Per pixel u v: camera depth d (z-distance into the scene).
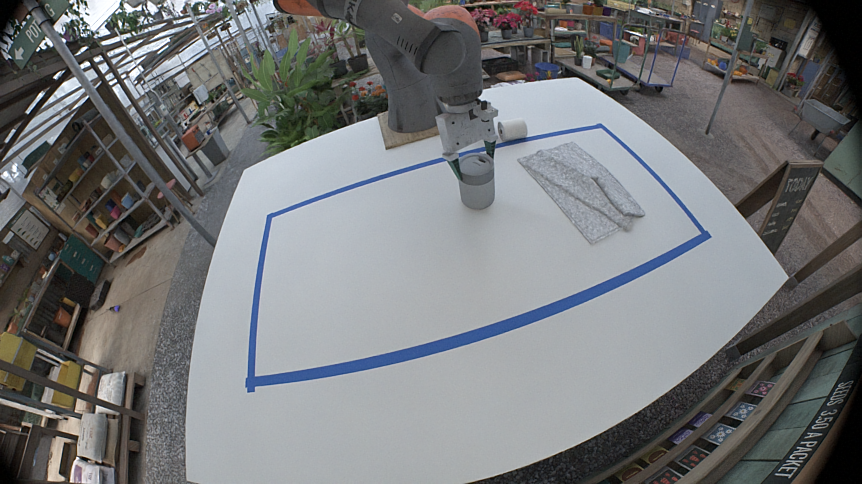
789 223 0.657
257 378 0.543
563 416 0.386
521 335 0.496
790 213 0.619
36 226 1.705
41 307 1.658
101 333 1.872
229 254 0.828
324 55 2.163
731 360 0.736
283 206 0.907
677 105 2.123
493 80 2.928
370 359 0.531
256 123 2.209
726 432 0.316
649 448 0.517
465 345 0.511
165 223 2.503
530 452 0.364
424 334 0.542
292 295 0.668
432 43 0.384
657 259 0.502
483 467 0.367
